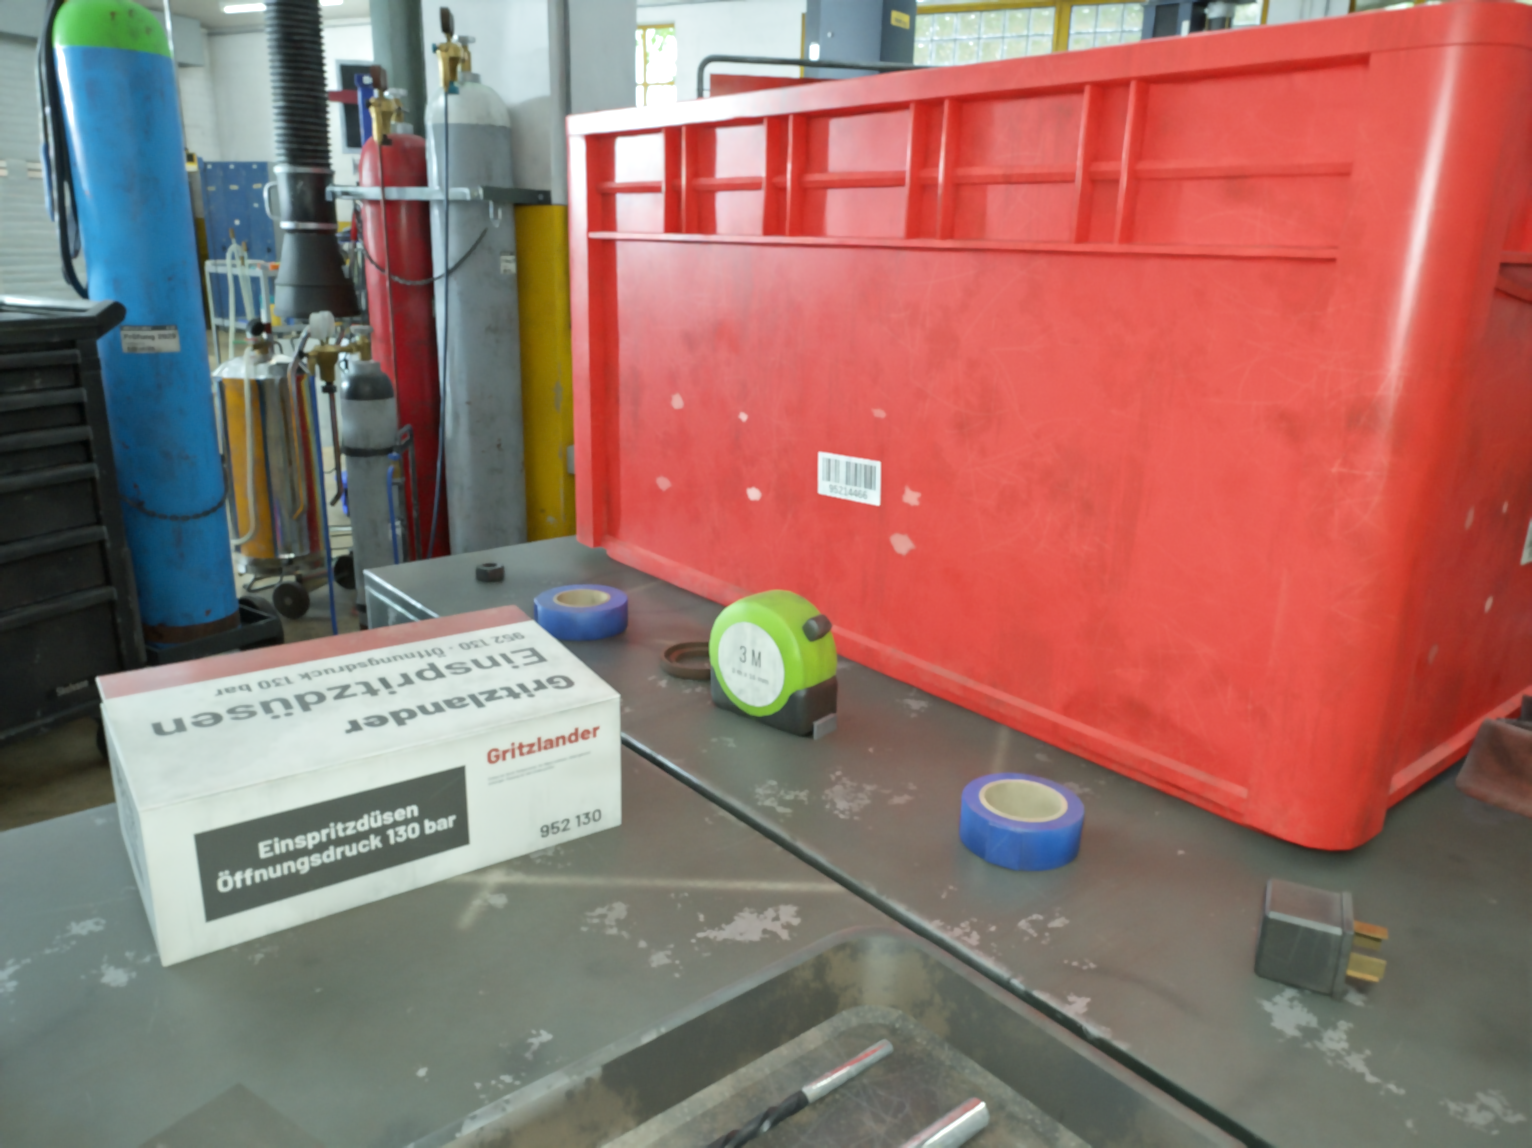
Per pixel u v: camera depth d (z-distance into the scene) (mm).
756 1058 333
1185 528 475
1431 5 363
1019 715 557
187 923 375
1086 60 461
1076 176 476
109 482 2264
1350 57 385
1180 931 409
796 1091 316
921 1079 330
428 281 3093
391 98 3285
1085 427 505
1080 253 492
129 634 2353
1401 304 386
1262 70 414
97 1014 352
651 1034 314
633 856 449
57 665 2241
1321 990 374
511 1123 285
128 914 403
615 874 436
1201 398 460
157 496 2600
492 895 420
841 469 634
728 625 570
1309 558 424
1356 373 400
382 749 402
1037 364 519
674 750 542
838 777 519
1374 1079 338
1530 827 490
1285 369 431
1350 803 439
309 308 3273
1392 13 372
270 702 428
